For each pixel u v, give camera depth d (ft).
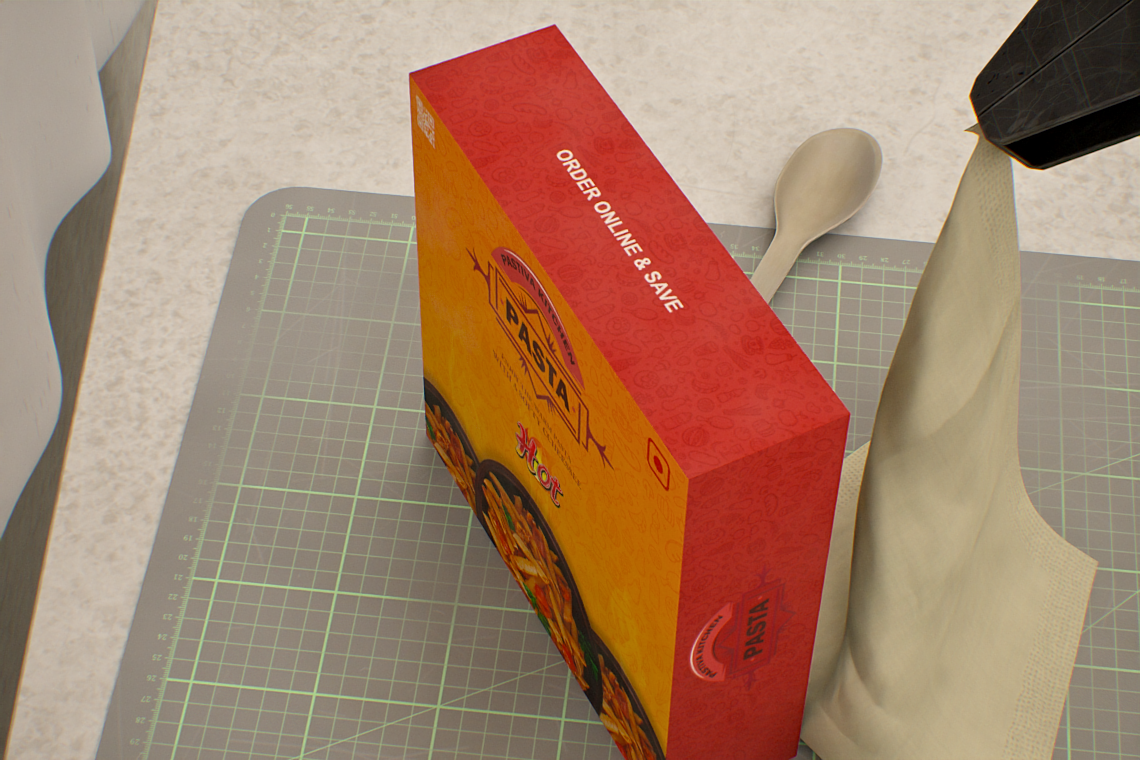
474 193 2.919
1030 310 3.695
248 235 3.772
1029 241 3.799
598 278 2.777
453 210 3.020
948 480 2.969
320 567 3.371
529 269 2.831
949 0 4.159
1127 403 3.580
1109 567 3.389
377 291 3.701
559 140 2.920
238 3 4.129
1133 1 2.652
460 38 4.081
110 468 3.487
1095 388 3.597
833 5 4.147
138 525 3.423
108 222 4.815
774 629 2.915
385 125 3.945
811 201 3.835
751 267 3.744
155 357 3.622
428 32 4.089
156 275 3.728
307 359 3.613
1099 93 2.641
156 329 3.658
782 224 3.761
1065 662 3.278
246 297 3.690
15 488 3.431
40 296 3.436
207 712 3.218
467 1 4.141
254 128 3.936
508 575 3.366
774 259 3.707
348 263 3.738
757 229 3.795
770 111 3.978
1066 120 2.669
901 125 3.961
